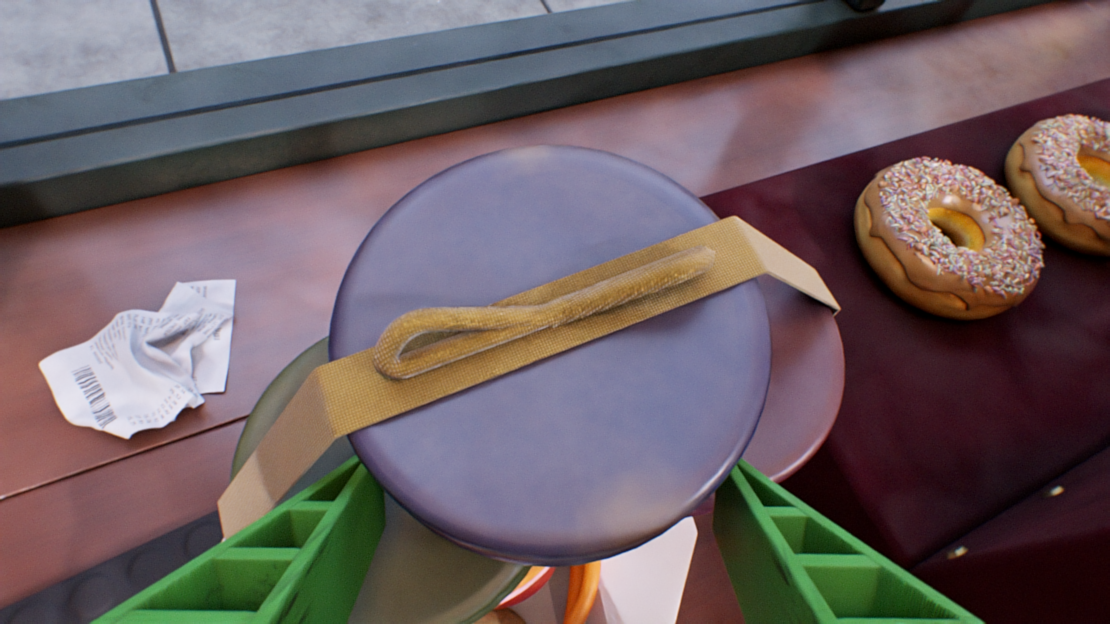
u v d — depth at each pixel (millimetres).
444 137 503
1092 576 190
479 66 498
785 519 99
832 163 368
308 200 453
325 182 463
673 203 115
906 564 261
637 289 98
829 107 598
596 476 95
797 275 132
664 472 95
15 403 355
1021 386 310
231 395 377
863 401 292
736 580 107
